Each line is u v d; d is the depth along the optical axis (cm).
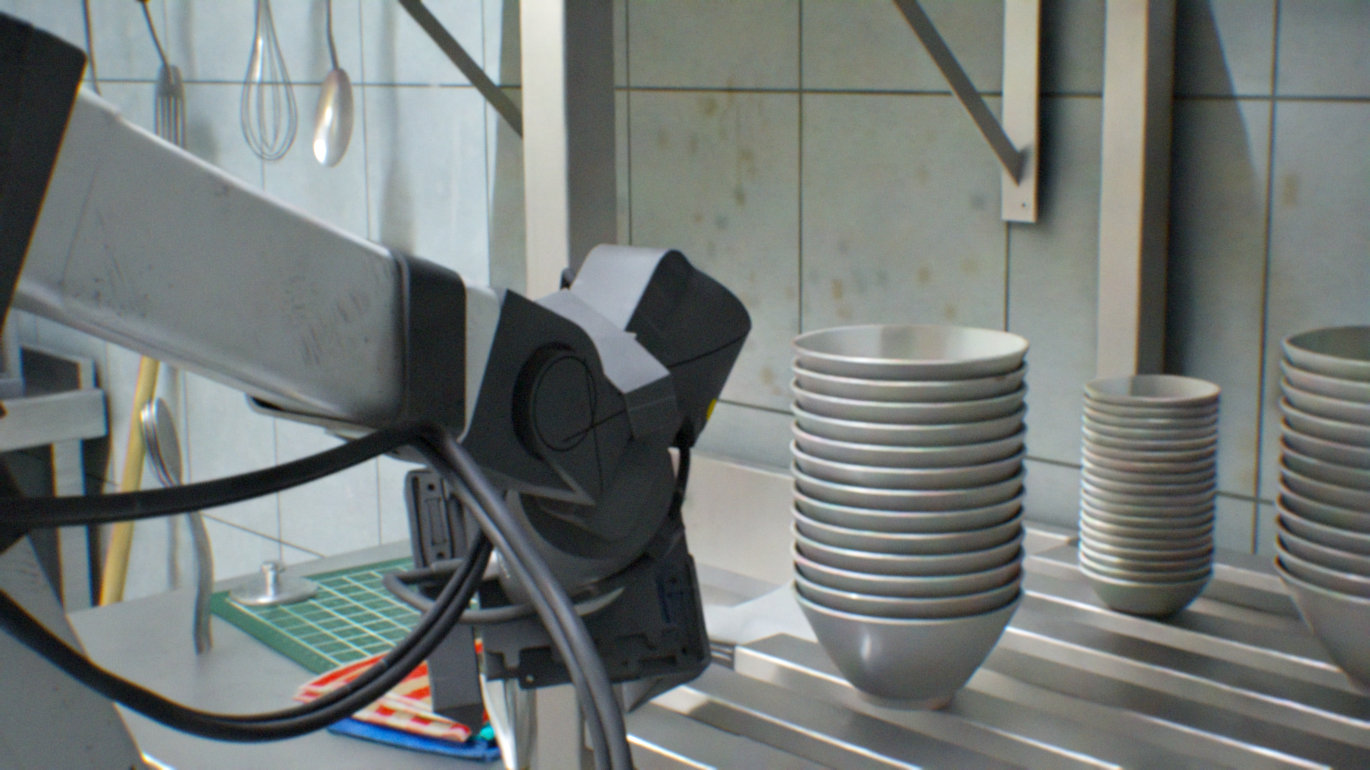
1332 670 97.8
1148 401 102.8
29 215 46.5
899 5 118.6
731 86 150.7
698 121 153.9
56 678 50.8
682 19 153.9
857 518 88.0
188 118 215.2
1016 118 128.6
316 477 54.7
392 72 184.7
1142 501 103.8
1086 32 125.6
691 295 71.8
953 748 87.1
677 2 154.1
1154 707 92.1
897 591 87.9
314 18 193.7
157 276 52.1
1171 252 122.9
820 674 97.7
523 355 62.9
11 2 245.5
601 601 75.0
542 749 93.7
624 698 87.1
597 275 71.7
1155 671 98.0
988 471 87.7
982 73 132.3
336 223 195.3
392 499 193.9
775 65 146.9
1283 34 115.3
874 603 88.2
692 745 87.8
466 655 78.9
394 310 59.0
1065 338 129.9
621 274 71.1
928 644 88.6
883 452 86.8
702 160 154.1
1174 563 104.2
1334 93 113.3
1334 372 88.9
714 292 72.2
